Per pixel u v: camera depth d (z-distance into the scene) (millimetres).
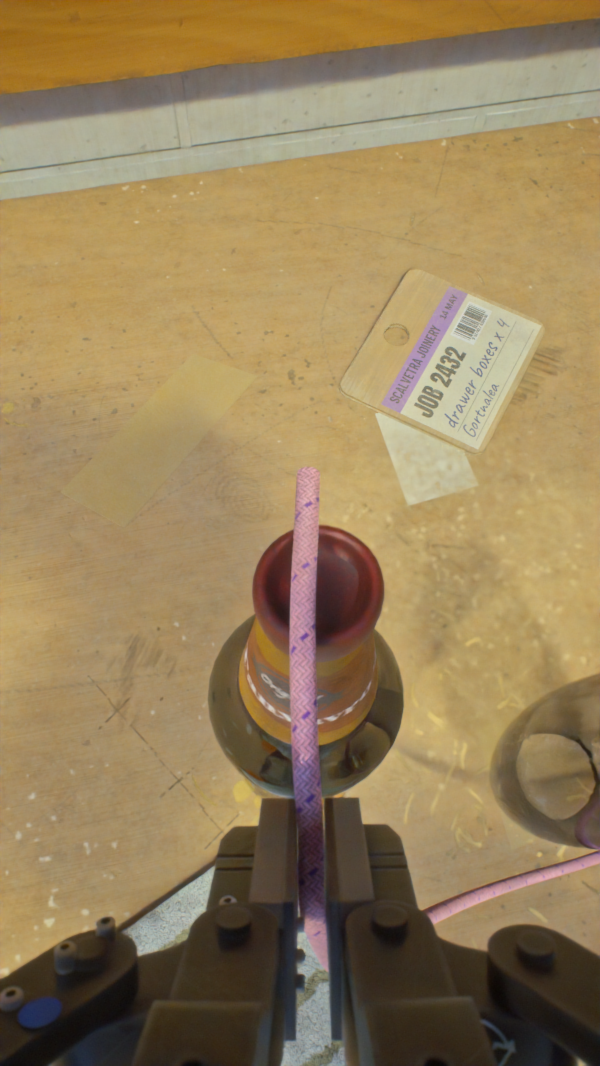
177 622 439
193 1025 82
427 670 431
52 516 462
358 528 462
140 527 460
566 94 595
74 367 501
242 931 105
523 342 507
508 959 99
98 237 540
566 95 595
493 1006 98
